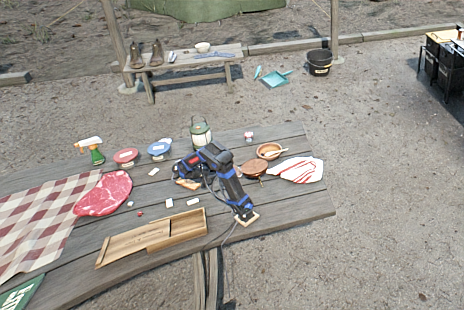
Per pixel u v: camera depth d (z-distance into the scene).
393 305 2.094
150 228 1.646
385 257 2.350
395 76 4.375
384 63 4.644
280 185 1.964
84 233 1.689
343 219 2.600
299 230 2.500
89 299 2.164
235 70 4.338
